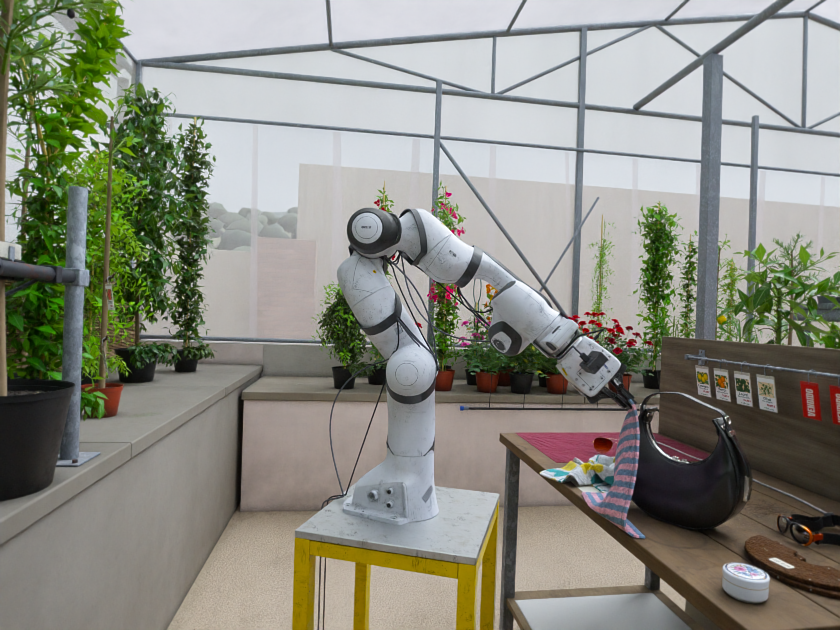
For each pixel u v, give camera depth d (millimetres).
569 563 2575
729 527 1037
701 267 3426
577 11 4087
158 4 3191
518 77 4235
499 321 1154
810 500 1213
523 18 4071
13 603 1002
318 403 3148
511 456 1788
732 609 733
